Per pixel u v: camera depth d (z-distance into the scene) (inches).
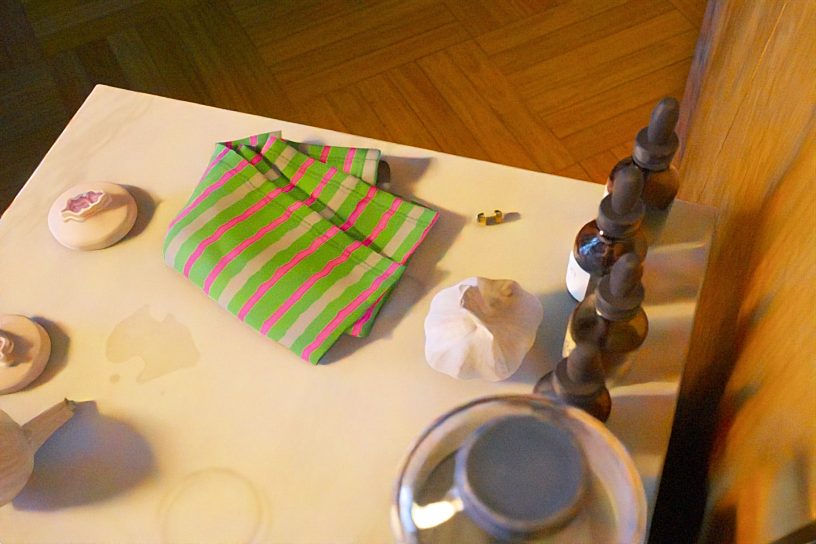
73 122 20.82
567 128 60.14
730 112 31.75
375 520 15.33
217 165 18.71
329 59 65.15
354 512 15.42
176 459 16.17
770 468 11.59
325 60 65.13
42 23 69.36
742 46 34.72
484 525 8.75
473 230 18.42
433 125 61.08
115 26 68.61
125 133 20.52
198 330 17.58
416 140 60.47
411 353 17.00
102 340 17.61
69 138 20.55
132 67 66.08
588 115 60.63
